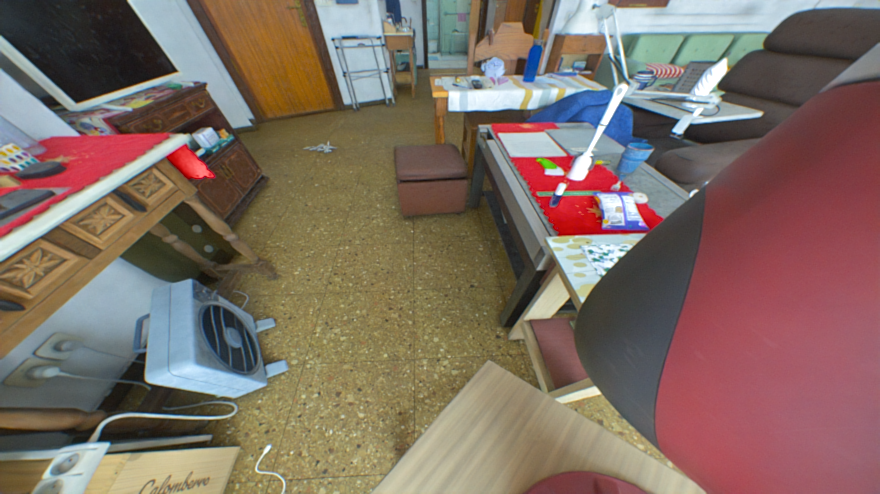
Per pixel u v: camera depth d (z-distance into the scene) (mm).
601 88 1519
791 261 78
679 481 315
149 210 740
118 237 662
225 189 1582
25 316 504
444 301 1246
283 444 849
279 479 787
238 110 2682
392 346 1086
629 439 853
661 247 113
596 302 138
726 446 89
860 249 69
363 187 2003
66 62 959
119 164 643
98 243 621
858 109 74
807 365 75
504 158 1084
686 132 1568
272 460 820
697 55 2949
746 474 86
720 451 91
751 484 86
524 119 1840
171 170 810
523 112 1952
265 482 782
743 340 84
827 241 73
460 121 3062
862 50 1032
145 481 568
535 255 741
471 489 311
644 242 127
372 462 815
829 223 73
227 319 958
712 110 1224
